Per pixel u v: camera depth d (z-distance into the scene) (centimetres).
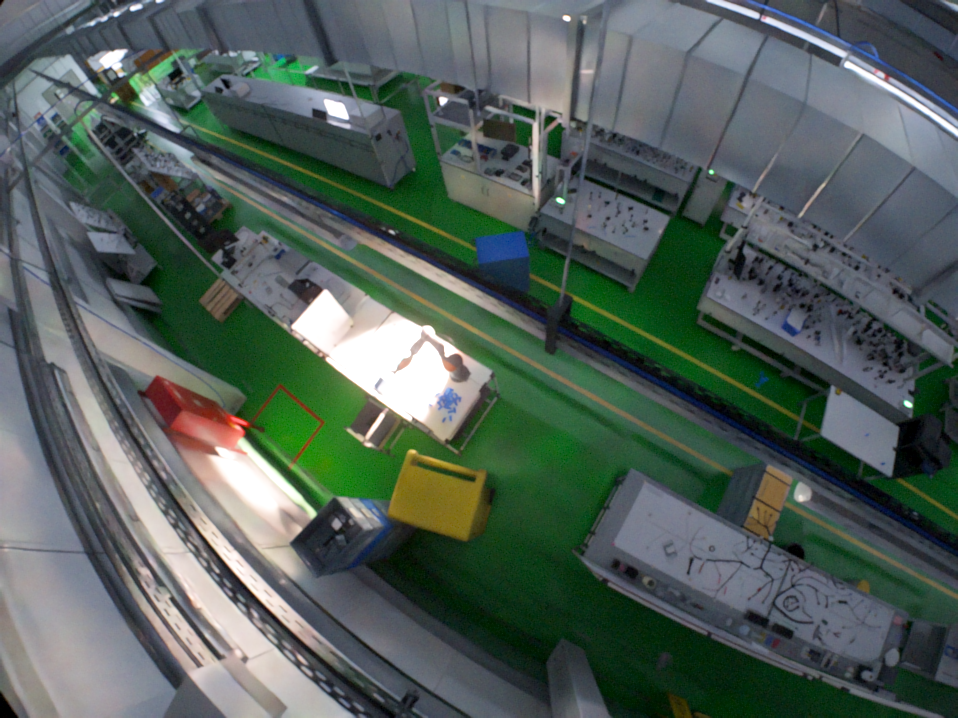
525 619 388.1
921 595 359.6
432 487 332.7
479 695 253.1
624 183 655.2
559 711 257.4
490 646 342.3
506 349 534.8
